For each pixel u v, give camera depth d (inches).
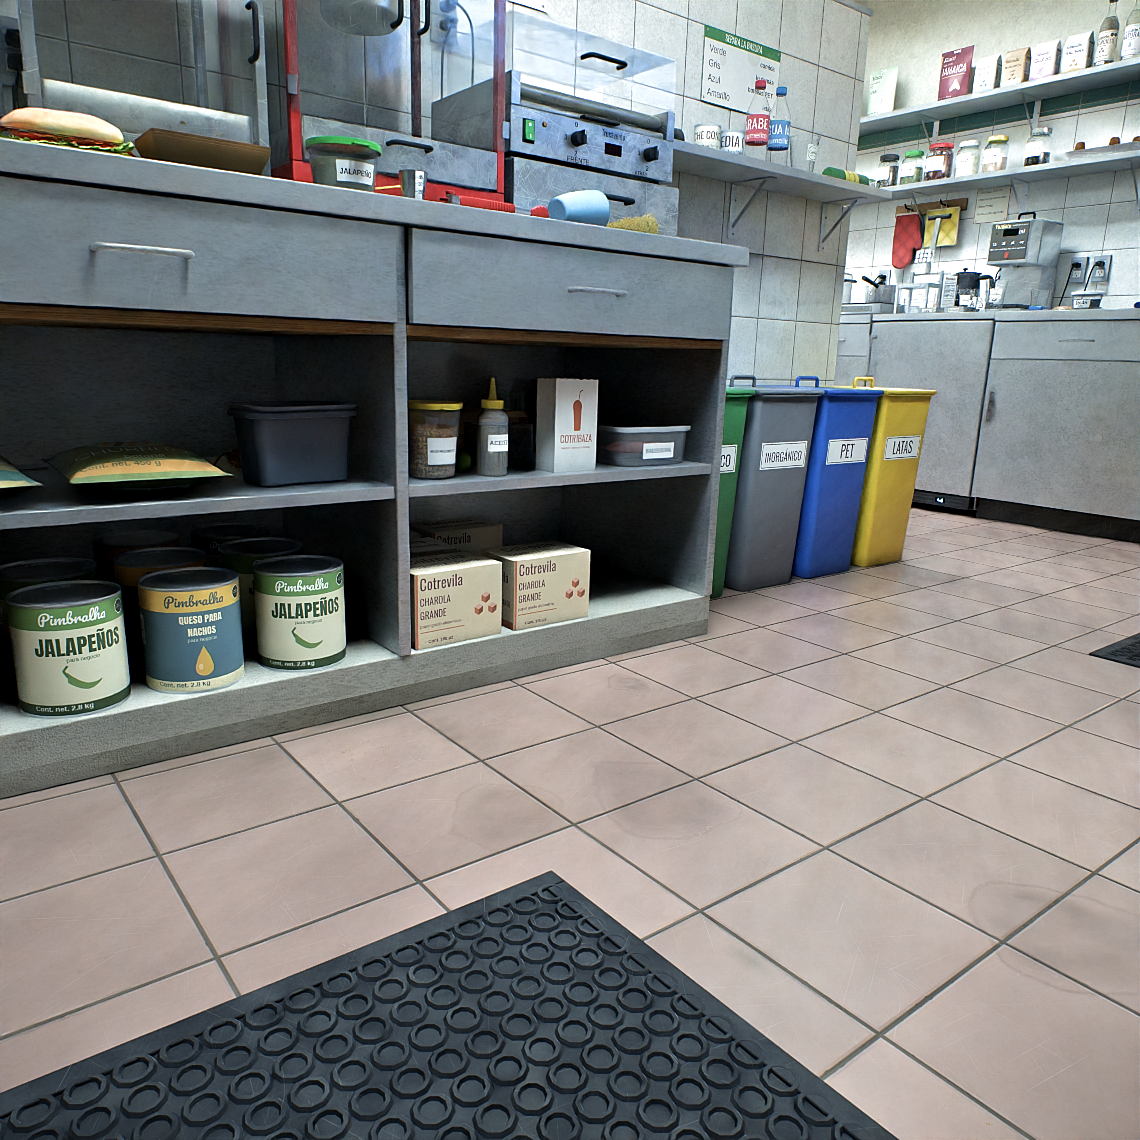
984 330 150.59
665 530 87.32
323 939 39.57
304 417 59.71
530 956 38.52
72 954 38.11
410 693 66.29
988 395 150.05
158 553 65.05
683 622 83.29
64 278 46.57
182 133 49.71
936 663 79.18
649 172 80.11
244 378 76.22
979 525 150.39
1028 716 67.64
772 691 71.21
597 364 92.31
